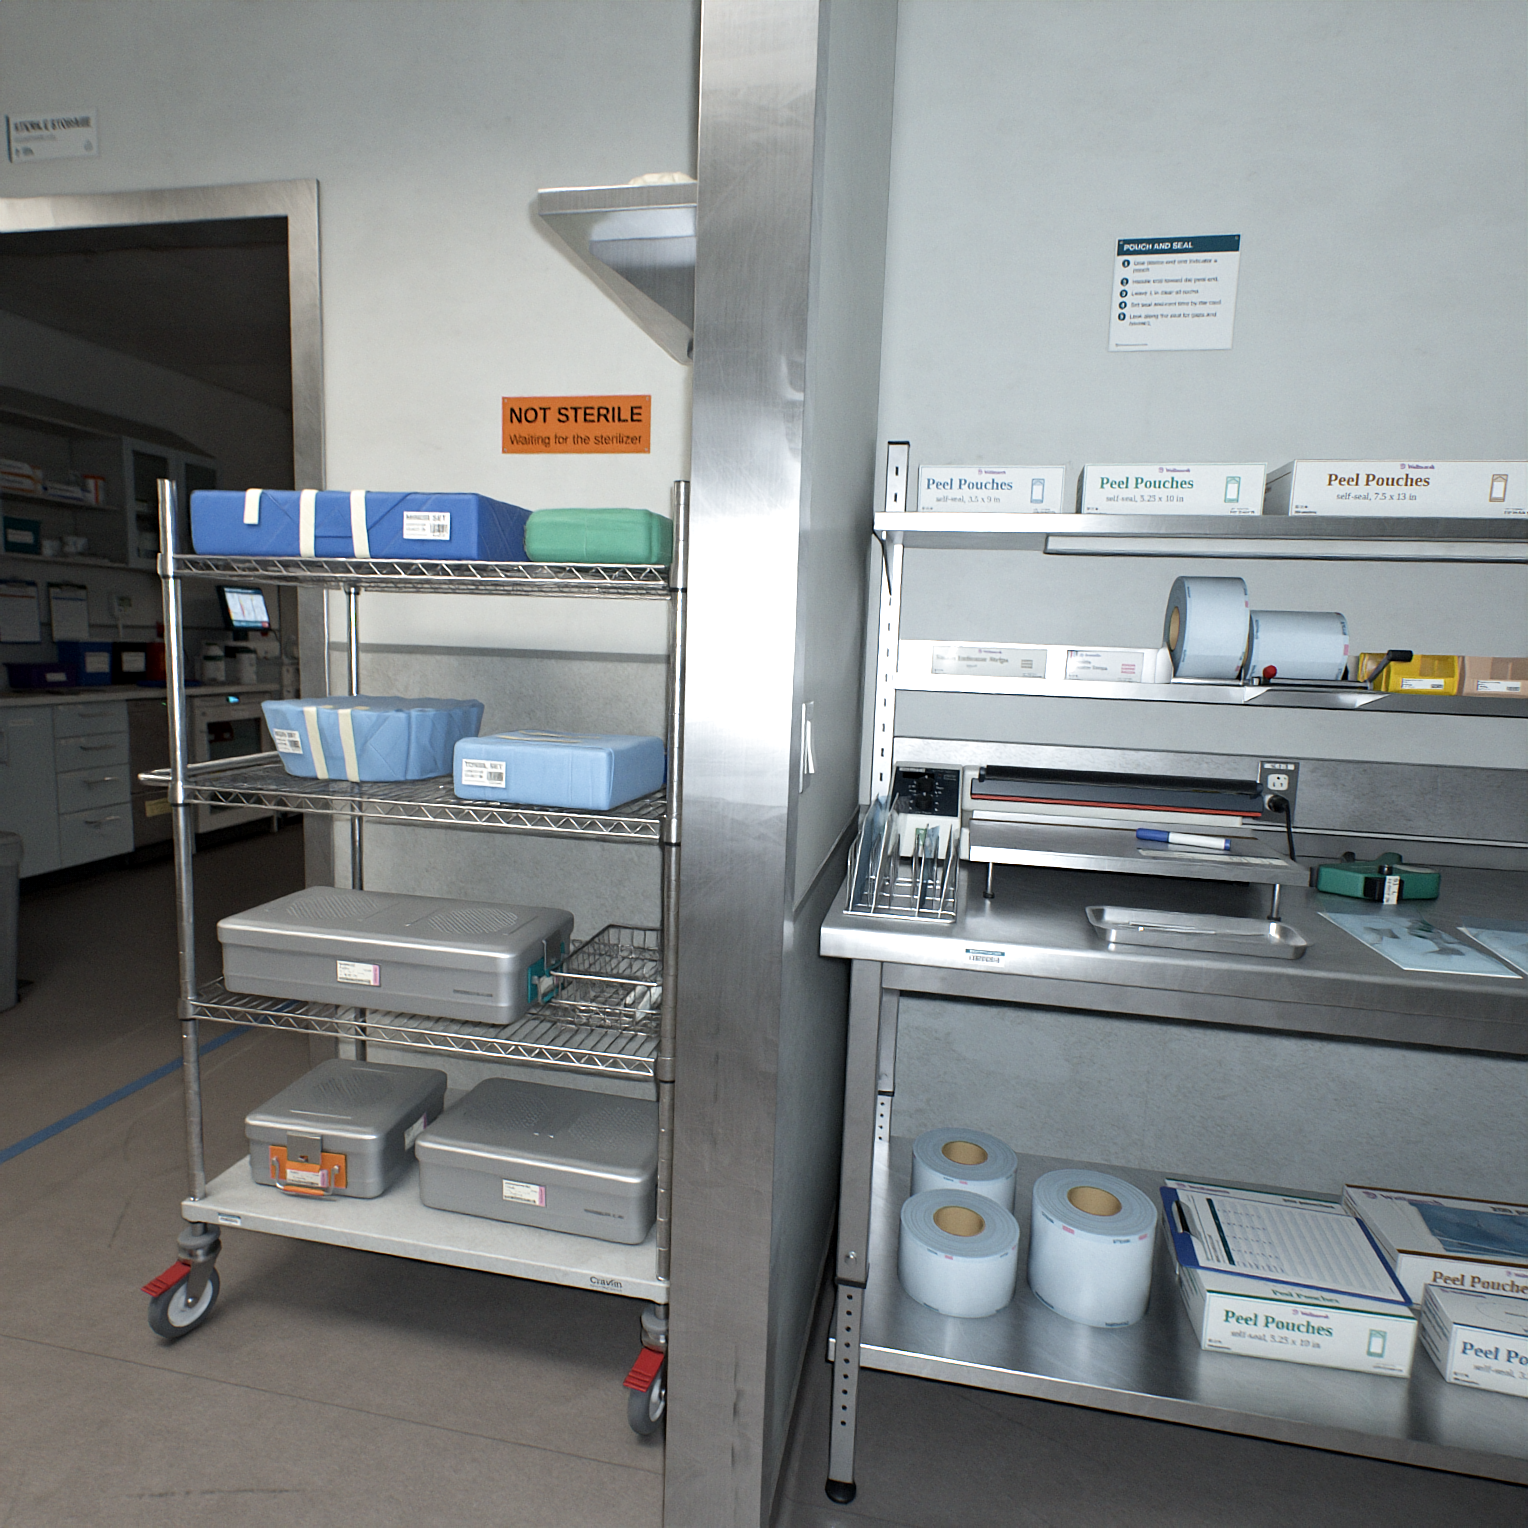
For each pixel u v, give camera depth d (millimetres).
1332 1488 1494
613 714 2136
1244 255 1786
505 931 1680
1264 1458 1545
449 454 2141
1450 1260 1521
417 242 2097
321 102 2102
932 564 1963
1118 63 1789
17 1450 1477
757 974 1109
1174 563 1873
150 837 5000
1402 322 1749
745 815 1089
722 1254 1161
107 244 2339
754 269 1016
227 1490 1422
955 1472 1499
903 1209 1592
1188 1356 1419
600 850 2181
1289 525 1528
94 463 5085
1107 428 1868
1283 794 1794
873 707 2022
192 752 5266
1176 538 1596
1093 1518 1428
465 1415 1574
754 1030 1118
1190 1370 1391
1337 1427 1297
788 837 1092
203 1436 1515
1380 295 1751
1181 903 1464
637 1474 1475
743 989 1115
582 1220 1653
